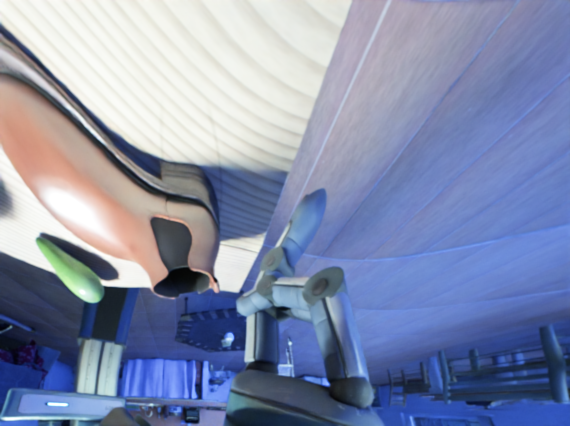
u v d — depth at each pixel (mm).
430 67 748
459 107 819
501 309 1934
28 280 1420
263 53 194
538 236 1319
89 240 258
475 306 1814
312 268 1158
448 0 701
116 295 691
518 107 872
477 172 968
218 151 217
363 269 1199
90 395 459
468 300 1714
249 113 206
